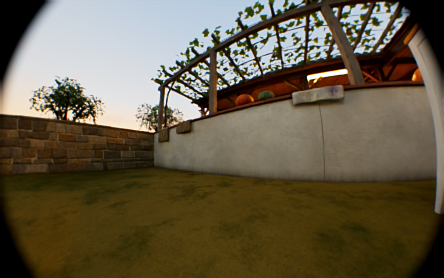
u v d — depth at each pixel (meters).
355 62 0.766
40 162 0.933
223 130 1.633
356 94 0.775
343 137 0.862
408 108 0.483
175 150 2.292
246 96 1.429
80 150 1.520
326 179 0.938
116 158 2.115
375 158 0.691
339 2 0.715
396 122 0.568
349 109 0.823
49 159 1.067
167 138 2.408
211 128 1.760
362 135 0.762
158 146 2.738
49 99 1.413
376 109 0.675
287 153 1.159
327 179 0.933
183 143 2.145
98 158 1.807
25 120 0.703
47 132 1.036
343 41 0.799
